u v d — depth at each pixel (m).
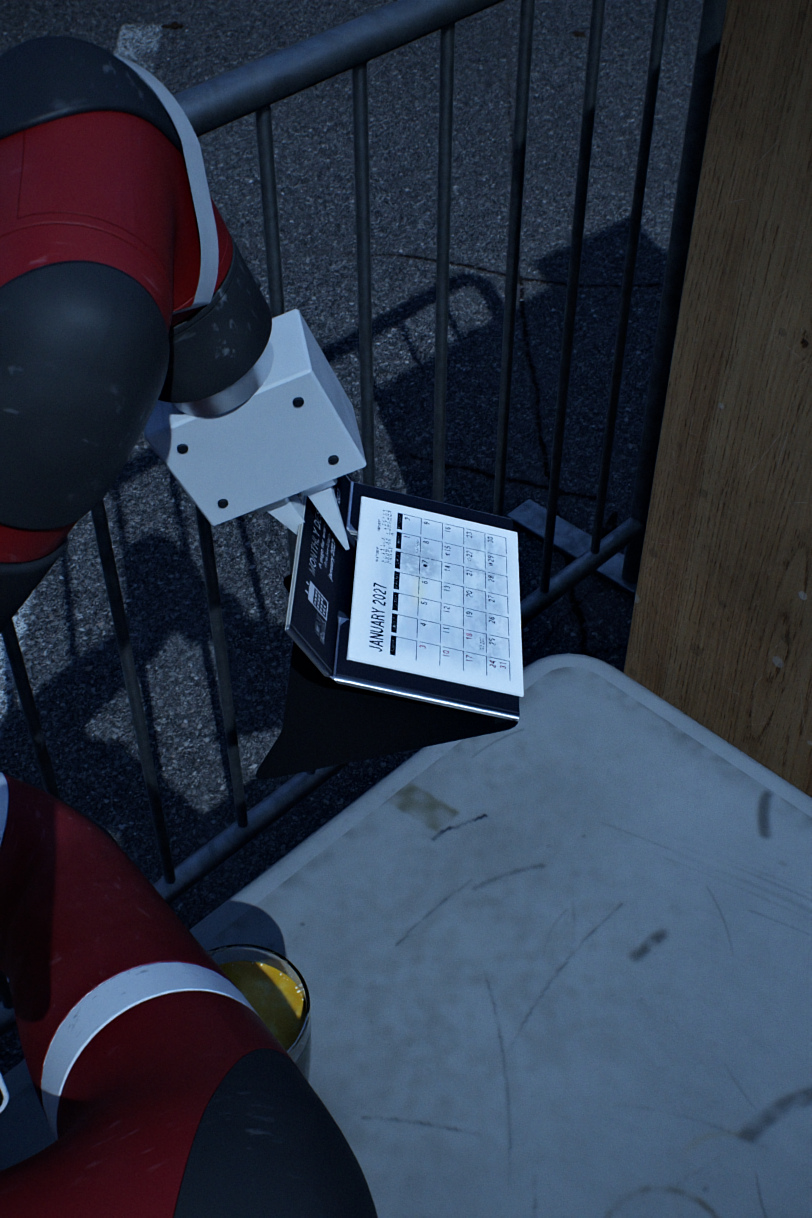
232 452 0.801
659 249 3.125
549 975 1.038
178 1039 0.619
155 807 1.696
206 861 1.832
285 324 0.789
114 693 2.221
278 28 3.903
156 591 2.379
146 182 0.619
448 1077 0.983
